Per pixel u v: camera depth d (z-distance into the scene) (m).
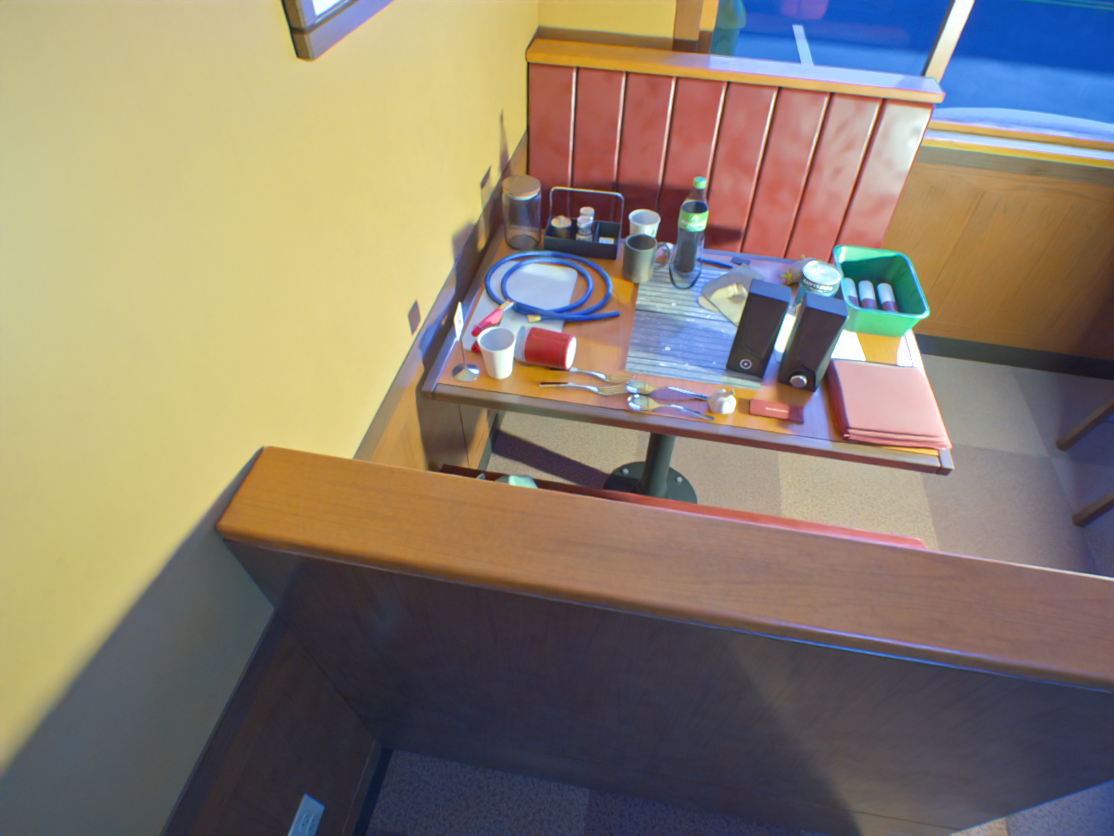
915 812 1.095
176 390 0.627
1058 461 2.203
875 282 1.613
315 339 0.885
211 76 0.608
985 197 2.060
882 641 0.642
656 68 1.768
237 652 0.801
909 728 0.801
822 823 1.268
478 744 1.251
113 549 0.574
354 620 0.849
